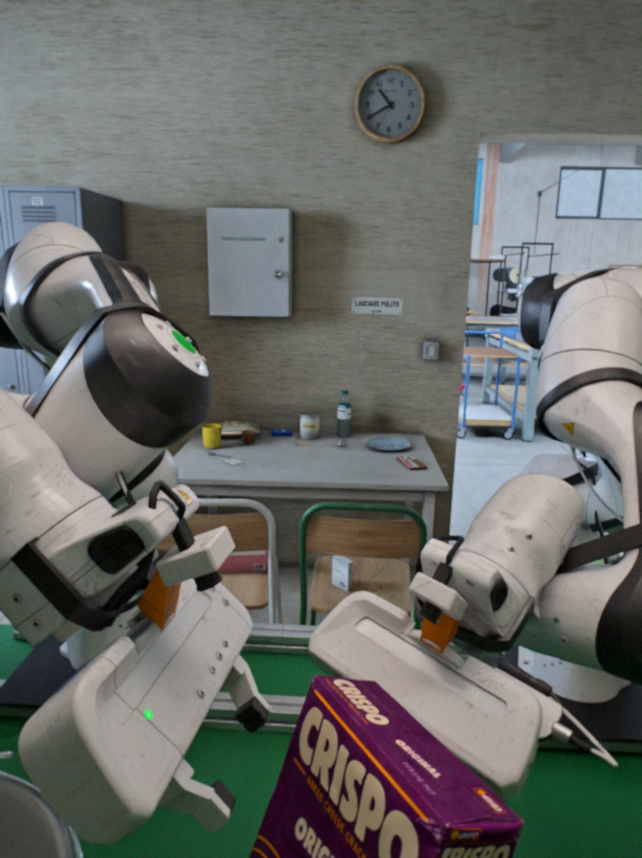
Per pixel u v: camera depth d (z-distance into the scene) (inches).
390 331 111.69
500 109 101.69
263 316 111.80
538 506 21.71
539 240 578.84
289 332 112.38
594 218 575.05
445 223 106.59
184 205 107.34
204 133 104.24
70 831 18.42
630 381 23.87
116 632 40.09
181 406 16.32
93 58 101.86
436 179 104.82
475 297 594.34
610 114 101.29
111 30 100.69
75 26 100.72
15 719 38.54
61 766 11.50
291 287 109.31
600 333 24.61
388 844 13.46
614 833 31.32
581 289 26.10
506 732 17.39
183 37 100.60
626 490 21.60
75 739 11.40
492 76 100.48
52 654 42.22
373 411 115.62
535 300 29.92
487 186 568.31
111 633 39.96
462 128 102.64
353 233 107.56
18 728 37.78
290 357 113.55
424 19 98.71
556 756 36.36
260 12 99.28
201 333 112.99
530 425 219.58
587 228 574.59
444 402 114.70
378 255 108.36
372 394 114.80
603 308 25.06
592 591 20.67
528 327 30.44
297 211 106.95
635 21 97.71
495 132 102.61
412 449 105.16
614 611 19.59
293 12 99.11
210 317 112.18
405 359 112.90
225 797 13.70
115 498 37.78
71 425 16.06
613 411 22.94
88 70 102.35
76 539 13.39
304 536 71.16
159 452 17.64
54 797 11.61
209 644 16.25
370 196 105.90
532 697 17.94
